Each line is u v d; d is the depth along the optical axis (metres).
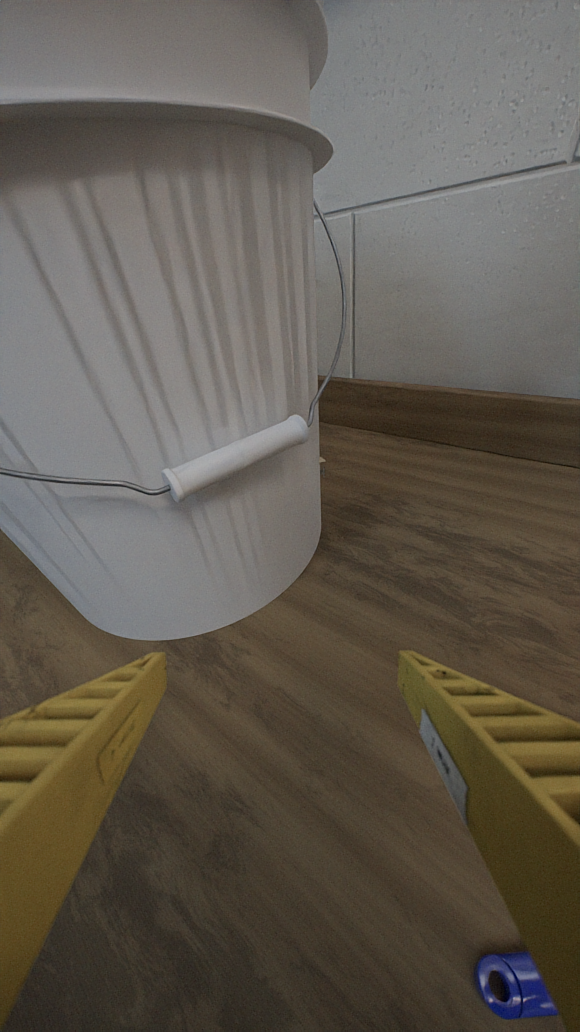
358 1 0.300
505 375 0.388
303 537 0.282
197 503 0.192
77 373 0.136
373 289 0.422
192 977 0.138
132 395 0.147
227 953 0.141
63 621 0.292
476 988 0.127
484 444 0.415
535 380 0.373
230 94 0.119
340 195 0.389
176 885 0.159
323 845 0.163
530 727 0.064
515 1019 0.121
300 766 0.189
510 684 0.209
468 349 0.396
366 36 0.309
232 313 0.152
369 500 0.372
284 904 0.150
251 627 0.264
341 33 0.317
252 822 0.173
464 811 0.065
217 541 0.214
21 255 0.111
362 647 0.240
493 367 0.390
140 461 0.166
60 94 0.096
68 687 0.244
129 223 0.117
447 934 0.138
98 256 0.118
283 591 0.287
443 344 0.409
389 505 0.361
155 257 0.125
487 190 0.316
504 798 0.053
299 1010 0.128
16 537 0.210
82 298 0.123
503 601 0.254
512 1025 0.121
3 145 0.097
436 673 0.088
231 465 0.171
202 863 0.163
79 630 0.283
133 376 0.143
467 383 0.416
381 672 0.224
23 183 0.102
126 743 0.075
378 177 0.359
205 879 0.159
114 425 0.152
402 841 0.161
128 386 0.145
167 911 0.153
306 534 0.286
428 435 0.453
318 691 0.220
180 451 0.170
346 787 0.179
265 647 0.249
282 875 0.157
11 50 0.089
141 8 0.096
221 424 0.174
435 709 0.077
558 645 0.224
